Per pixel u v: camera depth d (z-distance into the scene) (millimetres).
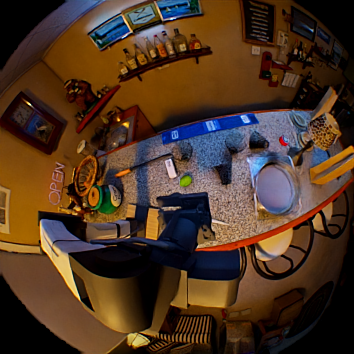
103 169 739
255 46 603
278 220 390
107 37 396
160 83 1124
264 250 532
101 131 1359
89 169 793
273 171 427
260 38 477
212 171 546
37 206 409
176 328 589
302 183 395
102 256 57
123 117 1329
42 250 77
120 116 1292
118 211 602
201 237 186
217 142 586
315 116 404
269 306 609
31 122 347
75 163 900
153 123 1758
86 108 927
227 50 736
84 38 309
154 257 81
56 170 601
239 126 581
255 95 1336
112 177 690
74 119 889
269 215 411
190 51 765
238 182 498
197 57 810
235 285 58
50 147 571
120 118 1307
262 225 407
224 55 803
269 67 817
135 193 610
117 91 1077
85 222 209
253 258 419
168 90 1239
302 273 660
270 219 404
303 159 424
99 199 463
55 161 659
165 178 594
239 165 521
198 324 644
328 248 572
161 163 627
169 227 160
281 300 521
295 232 998
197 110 1629
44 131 502
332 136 160
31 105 296
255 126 560
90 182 646
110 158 752
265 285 846
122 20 286
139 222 486
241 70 969
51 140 582
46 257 298
